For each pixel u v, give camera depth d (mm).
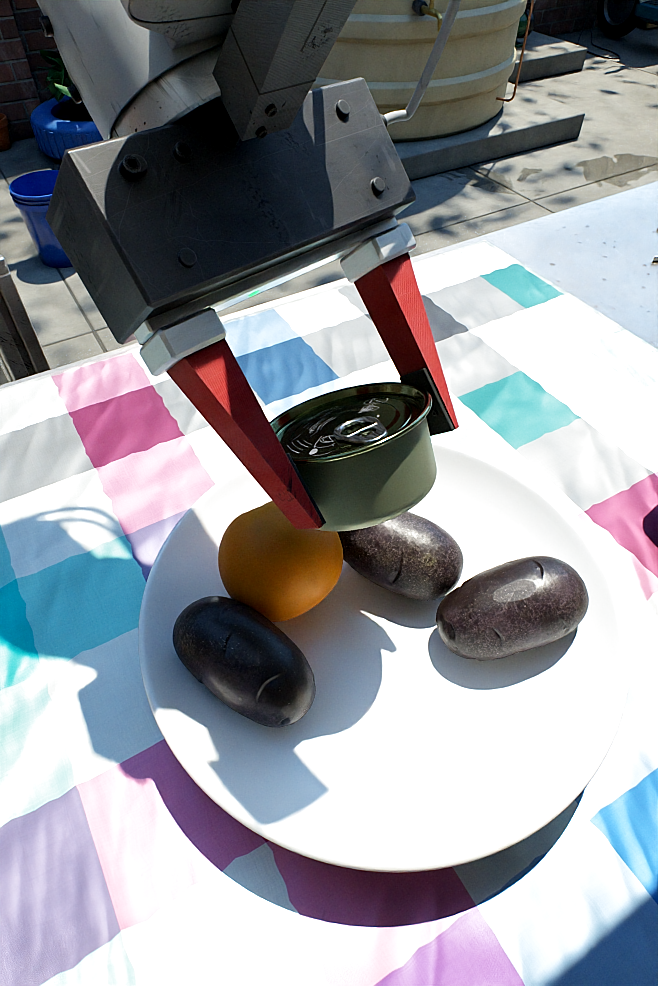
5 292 615
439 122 2876
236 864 289
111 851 292
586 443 475
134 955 266
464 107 2886
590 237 696
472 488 406
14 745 325
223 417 230
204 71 206
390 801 291
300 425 290
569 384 522
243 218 220
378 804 289
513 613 317
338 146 245
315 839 262
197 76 205
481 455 466
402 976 261
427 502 414
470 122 2964
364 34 2572
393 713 328
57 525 423
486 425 489
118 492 442
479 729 320
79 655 359
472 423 490
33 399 511
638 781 313
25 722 333
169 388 520
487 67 2828
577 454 467
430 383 280
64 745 325
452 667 345
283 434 287
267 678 294
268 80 190
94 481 450
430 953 266
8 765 318
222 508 389
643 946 268
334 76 2729
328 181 241
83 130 2900
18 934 271
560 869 287
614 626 324
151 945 268
